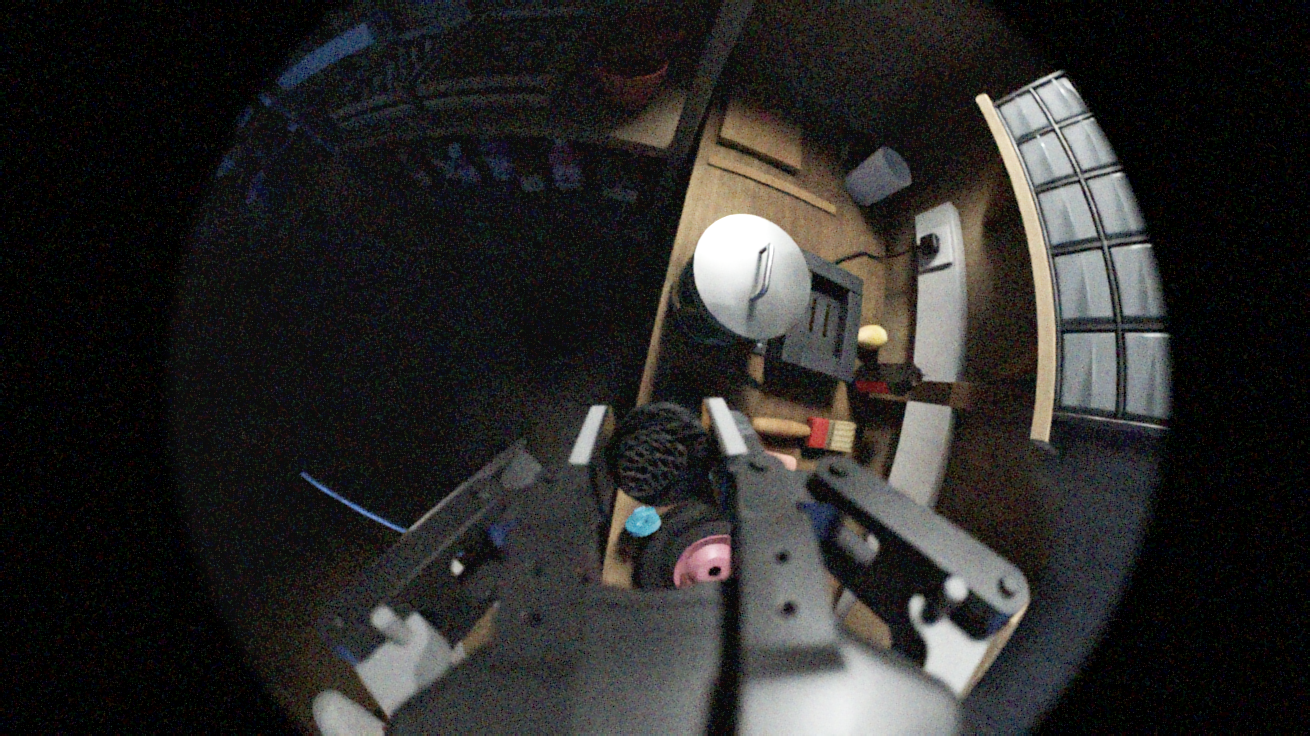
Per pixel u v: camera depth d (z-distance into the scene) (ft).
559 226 3.738
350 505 3.574
